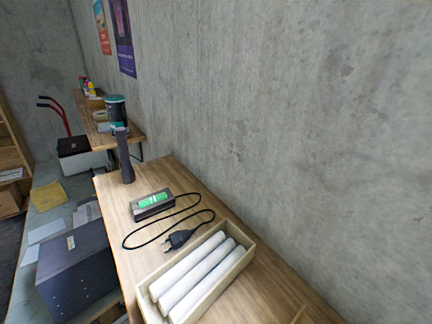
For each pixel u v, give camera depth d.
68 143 1.641
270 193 0.324
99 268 0.762
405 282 0.202
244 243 0.338
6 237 1.961
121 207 0.415
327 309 0.271
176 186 0.492
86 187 1.443
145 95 0.745
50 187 1.418
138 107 0.861
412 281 0.198
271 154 0.304
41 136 2.220
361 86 0.193
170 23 0.470
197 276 0.274
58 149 1.539
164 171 0.549
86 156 1.582
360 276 0.235
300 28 0.227
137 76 0.775
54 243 0.759
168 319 0.245
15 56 1.918
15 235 1.981
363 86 0.192
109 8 0.877
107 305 0.803
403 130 0.177
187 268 0.286
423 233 0.183
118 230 0.363
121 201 0.431
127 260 0.313
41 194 1.350
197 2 0.369
